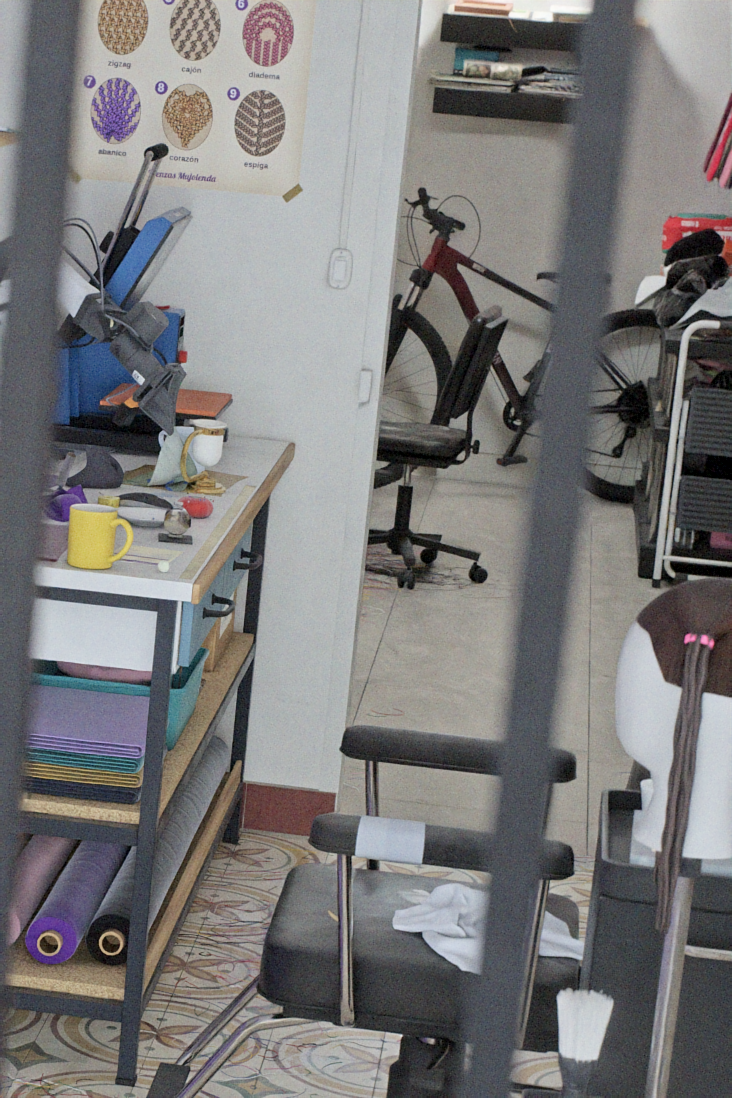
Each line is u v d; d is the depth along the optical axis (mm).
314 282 6551
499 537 10727
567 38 11285
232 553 5628
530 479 618
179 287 6608
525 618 624
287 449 6471
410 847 4288
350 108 6459
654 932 3690
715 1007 3695
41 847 5744
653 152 11519
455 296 11770
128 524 5025
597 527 11080
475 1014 644
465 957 4424
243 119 6504
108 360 6502
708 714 3147
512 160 11622
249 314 6592
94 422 6462
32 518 639
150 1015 5593
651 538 10191
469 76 11409
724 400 9933
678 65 11435
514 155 11616
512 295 11729
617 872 3679
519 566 622
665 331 10208
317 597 6697
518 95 11353
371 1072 5387
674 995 3283
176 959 5917
